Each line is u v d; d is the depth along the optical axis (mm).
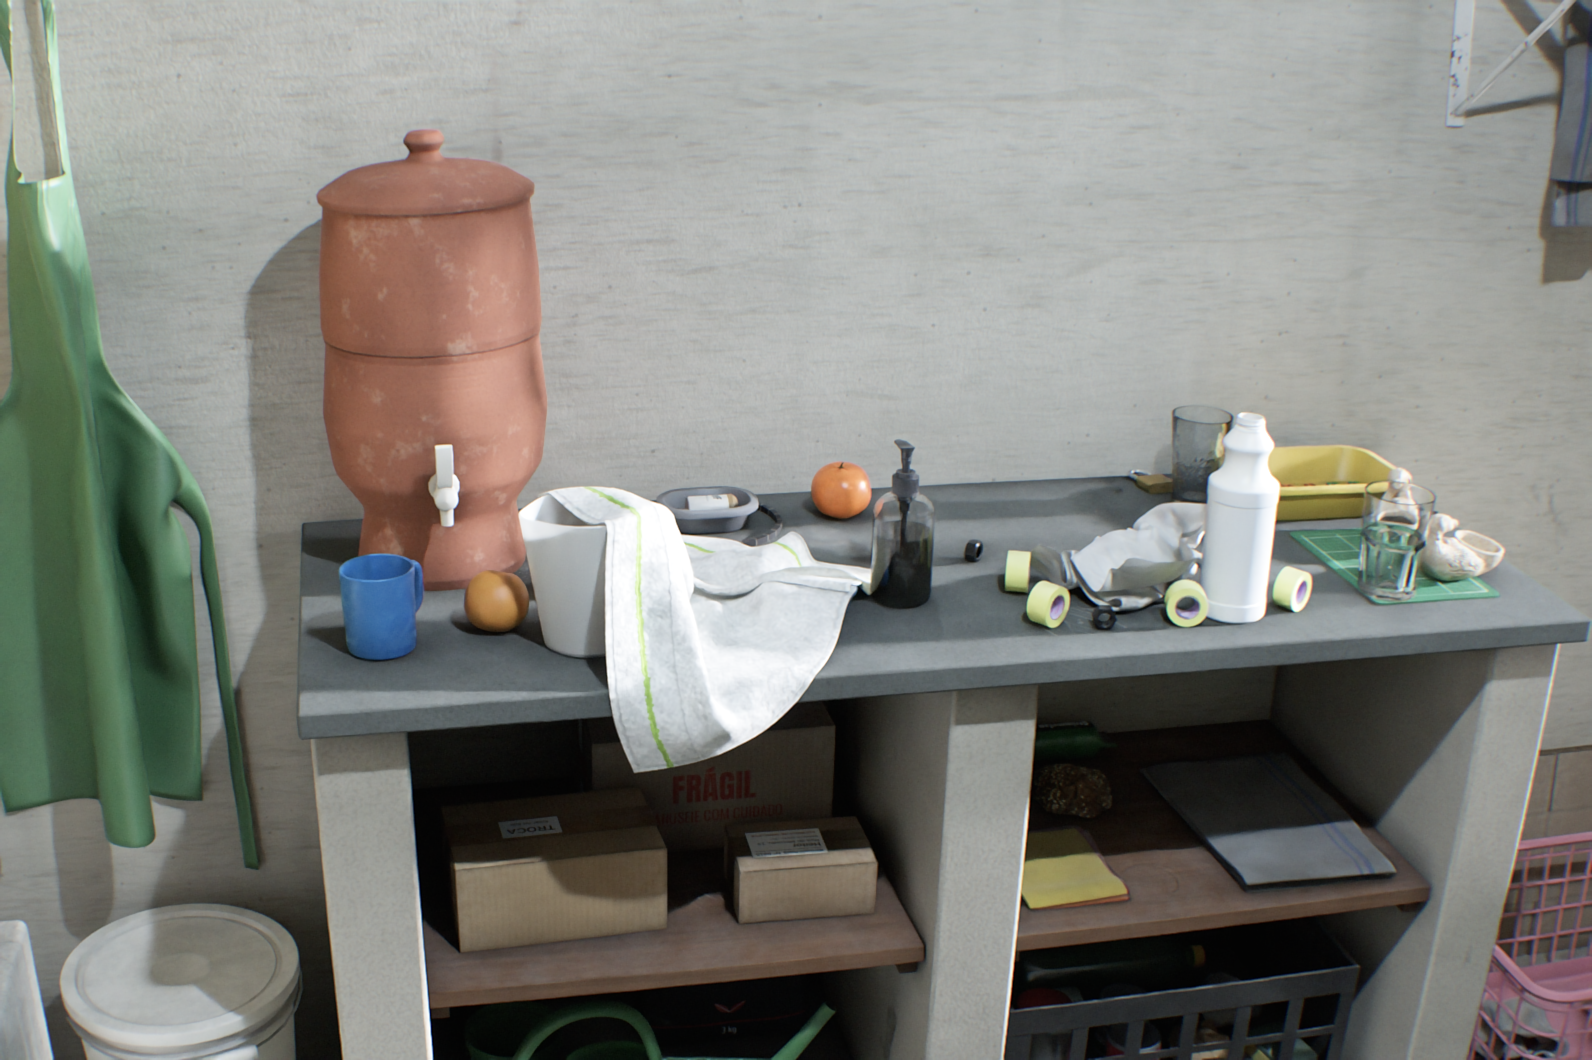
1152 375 2482
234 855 2571
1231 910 2252
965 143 2313
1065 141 2330
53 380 2198
